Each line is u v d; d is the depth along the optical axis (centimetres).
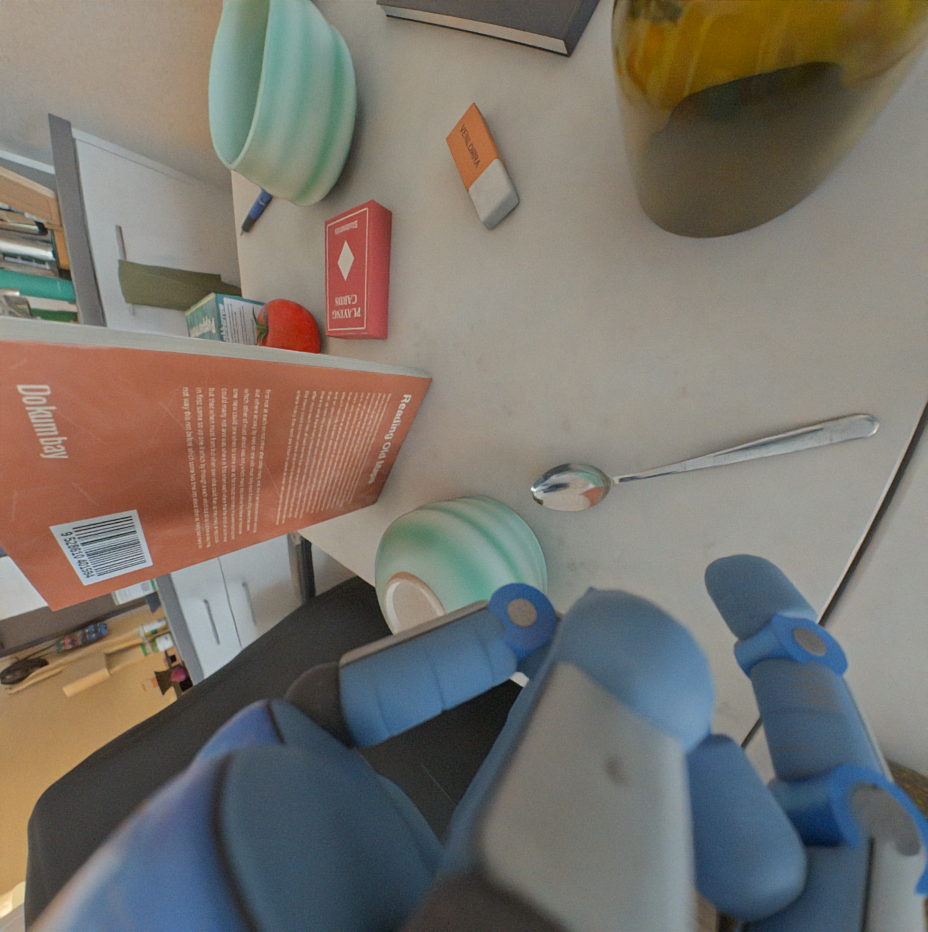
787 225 9.5
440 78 16.1
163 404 10.6
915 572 9.1
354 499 25.5
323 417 16.7
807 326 9.8
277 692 47.7
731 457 11.5
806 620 6.5
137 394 9.8
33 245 81.8
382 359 24.2
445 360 20.3
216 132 20.0
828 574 10.6
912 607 9.2
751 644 6.8
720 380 11.7
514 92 14.0
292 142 17.6
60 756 154.1
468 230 17.2
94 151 60.7
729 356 11.4
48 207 69.7
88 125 57.1
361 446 21.0
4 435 7.9
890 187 7.8
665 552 14.3
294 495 19.6
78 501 10.6
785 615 6.6
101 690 197.5
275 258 32.0
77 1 34.8
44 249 83.8
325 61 15.9
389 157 19.6
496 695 51.7
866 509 9.7
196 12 38.1
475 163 14.9
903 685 9.6
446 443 21.8
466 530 15.4
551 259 14.8
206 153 67.8
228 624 111.8
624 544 15.4
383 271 21.3
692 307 11.8
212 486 14.6
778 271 10.0
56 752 155.6
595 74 11.8
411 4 15.2
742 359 11.1
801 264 9.5
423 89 17.0
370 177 21.1
